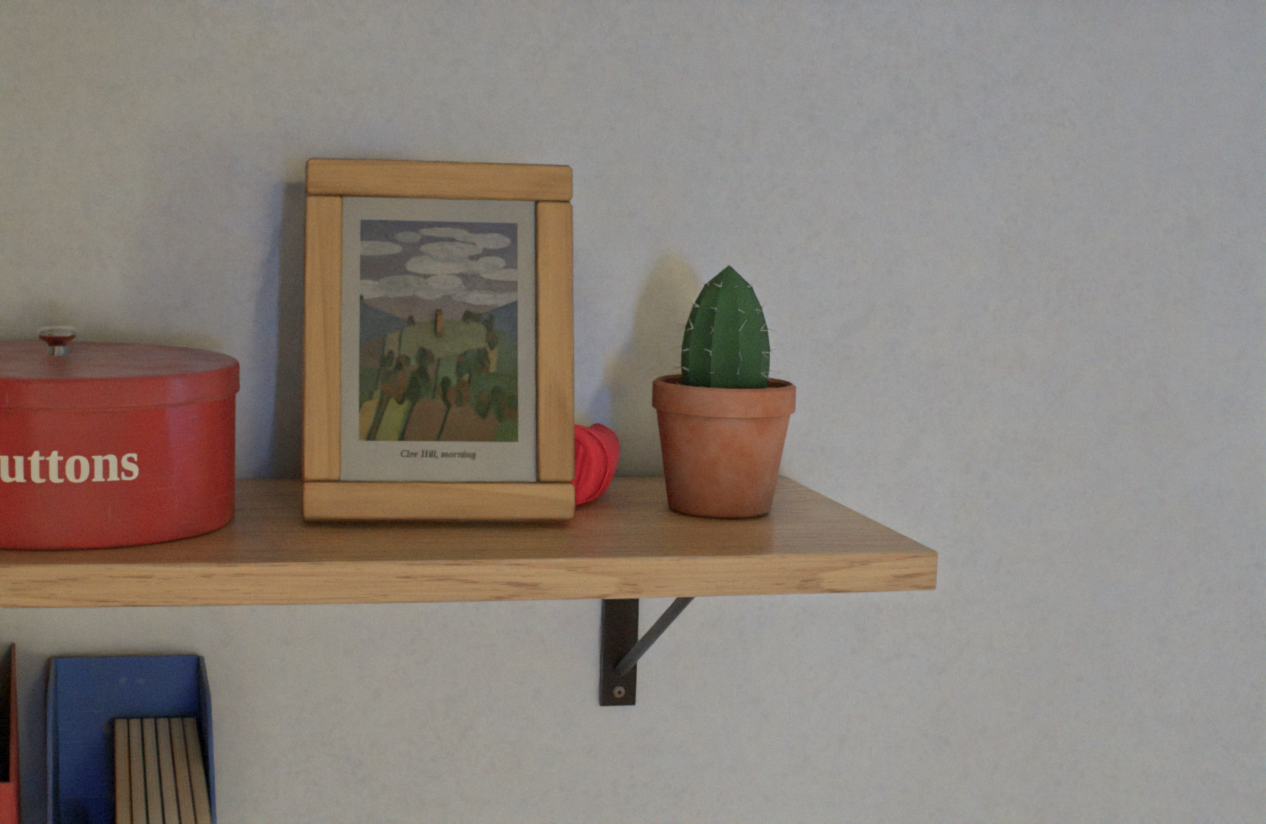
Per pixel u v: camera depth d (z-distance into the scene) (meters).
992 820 1.407
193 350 1.138
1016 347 1.364
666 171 1.286
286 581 0.995
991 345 1.359
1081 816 1.426
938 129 1.330
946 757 1.391
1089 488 1.393
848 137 1.314
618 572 1.039
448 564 1.015
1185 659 1.431
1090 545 1.399
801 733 1.360
